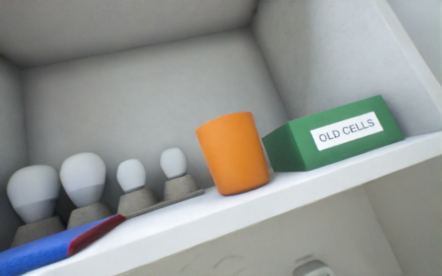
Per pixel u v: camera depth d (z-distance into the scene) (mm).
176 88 371
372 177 136
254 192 144
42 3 256
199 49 398
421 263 293
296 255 319
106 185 314
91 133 334
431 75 164
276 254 317
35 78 350
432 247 272
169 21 346
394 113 189
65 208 300
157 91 365
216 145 163
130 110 351
